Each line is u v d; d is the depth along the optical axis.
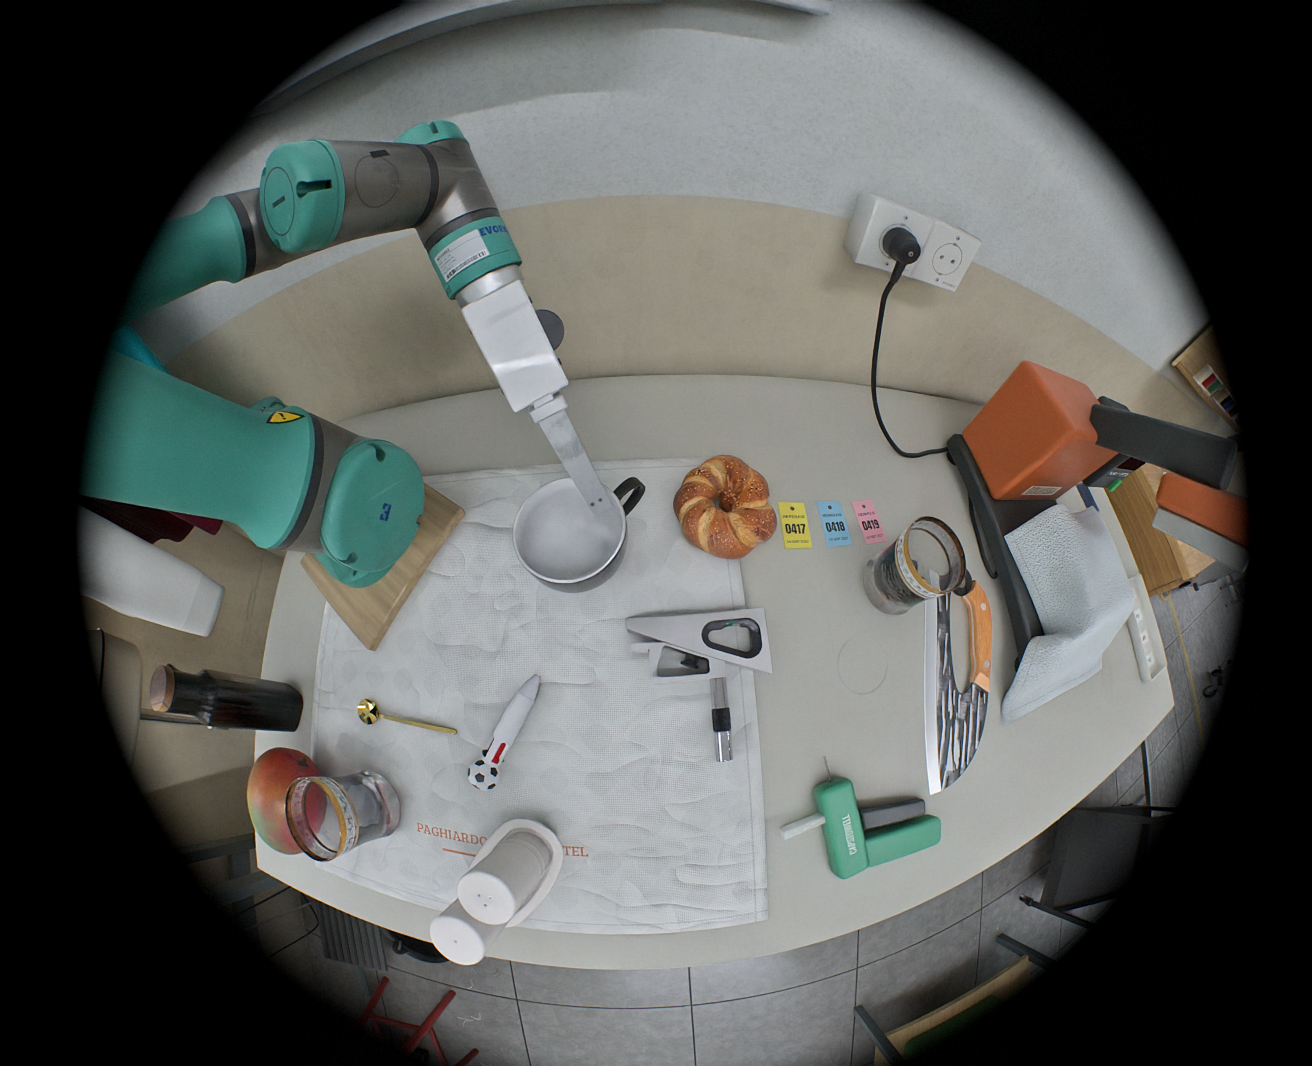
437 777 0.263
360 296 0.302
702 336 0.445
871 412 0.479
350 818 0.172
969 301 0.345
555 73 0.149
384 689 0.296
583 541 0.368
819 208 0.275
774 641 0.338
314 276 0.253
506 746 0.271
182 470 0.073
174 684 0.124
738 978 0.613
